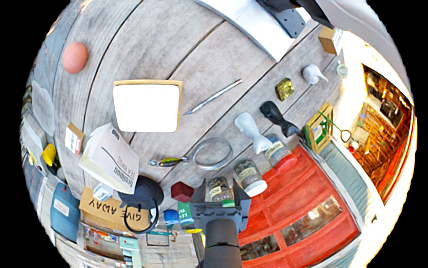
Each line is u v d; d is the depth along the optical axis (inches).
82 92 5.66
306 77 9.68
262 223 71.79
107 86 6.59
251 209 83.54
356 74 54.50
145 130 7.95
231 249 4.97
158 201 12.98
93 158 5.30
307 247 39.83
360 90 72.06
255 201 85.40
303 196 62.27
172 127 8.63
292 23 6.02
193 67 8.10
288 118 14.03
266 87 10.63
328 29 6.16
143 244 56.47
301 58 9.30
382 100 71.62
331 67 10.60
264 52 8.46
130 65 6.48
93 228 28.62
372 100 76.85
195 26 6.21
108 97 7.11
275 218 67.67
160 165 11.46
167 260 57.02
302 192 64.14
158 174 13.97
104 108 7.44
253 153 16.23
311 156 67.74
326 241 33.20
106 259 23.34
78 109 6.17
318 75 8.80
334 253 21.71
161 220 25.63
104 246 31.01
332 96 61.15
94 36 3.61
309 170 67.12
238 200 8.53
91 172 6.12
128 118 7.71
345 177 42.98
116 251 35.43
